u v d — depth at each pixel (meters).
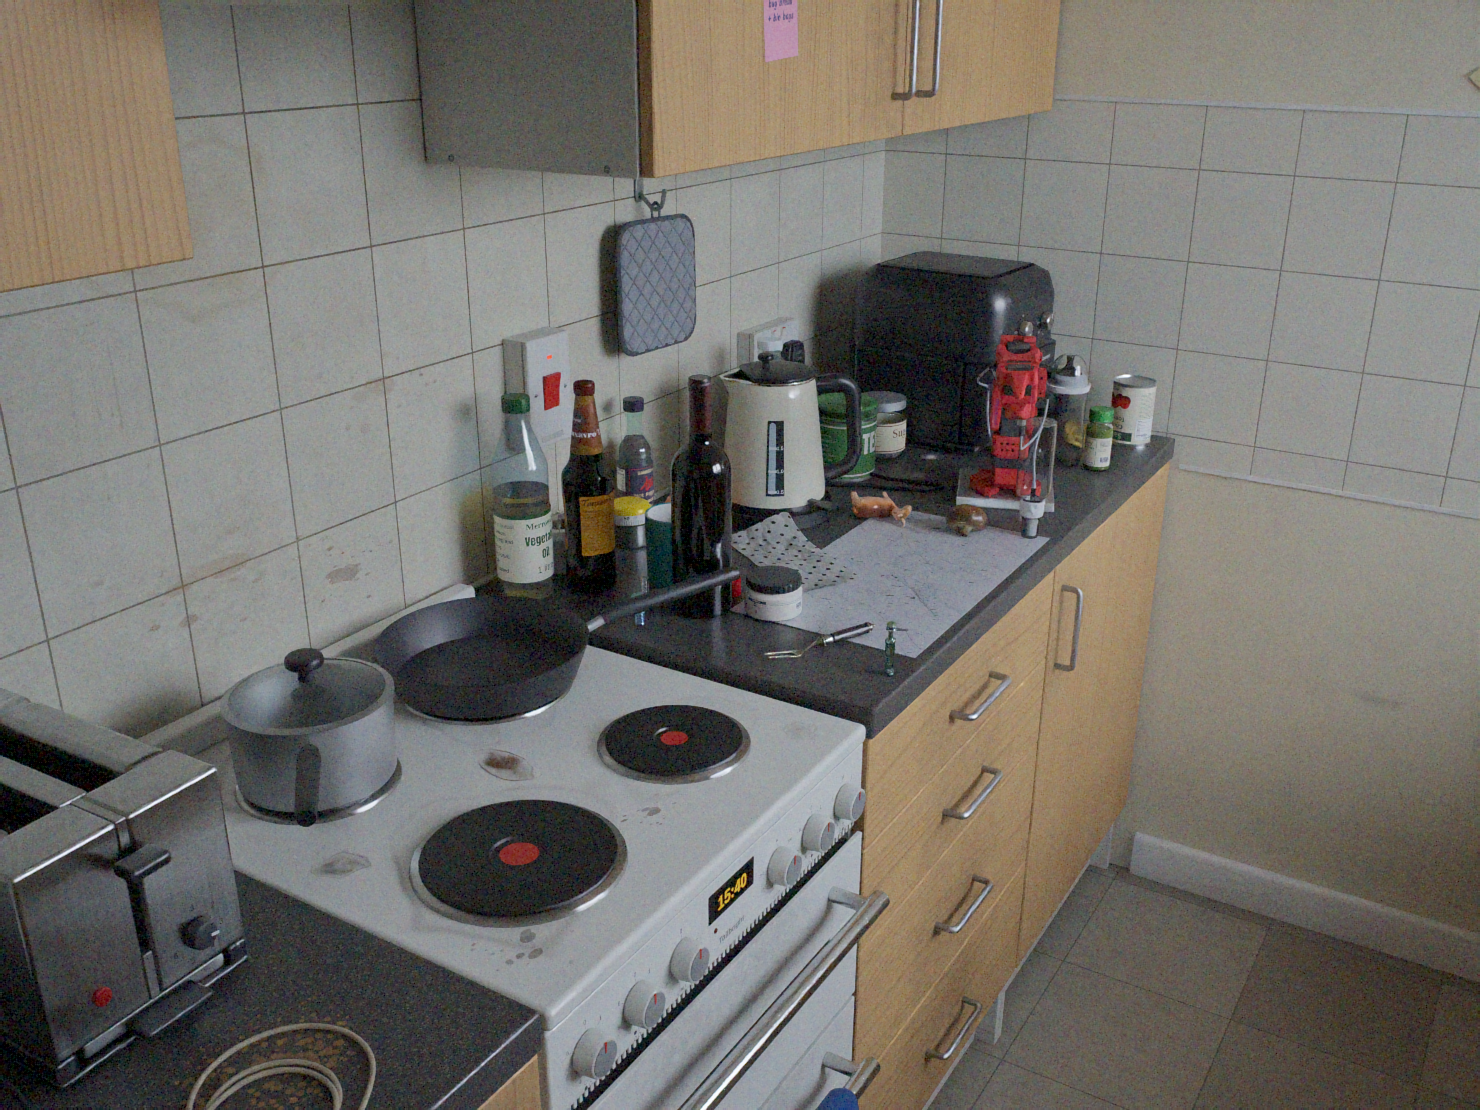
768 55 1.555
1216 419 2.391
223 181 1.352
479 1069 0.988
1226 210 2.272
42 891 0.905
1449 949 2.457
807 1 1.604
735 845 1.274
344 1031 1.014
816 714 1.504
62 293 1.231
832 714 1.518
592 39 1.403
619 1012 1.157
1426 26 2.037
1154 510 2.416
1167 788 2.670
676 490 1.651
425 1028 1.024
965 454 2.333
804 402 1.958
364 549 1.619
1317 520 2.355
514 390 1.769
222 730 1.440
